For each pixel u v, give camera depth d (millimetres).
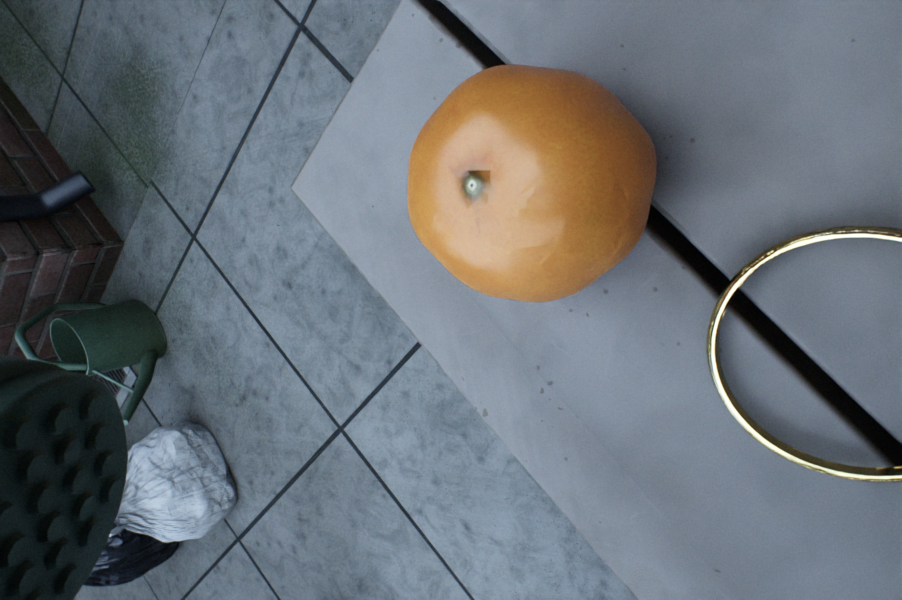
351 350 1309
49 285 1653
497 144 131
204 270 1533
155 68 1468
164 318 1676
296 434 1472
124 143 1602
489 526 1205
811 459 154
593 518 197
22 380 56
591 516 197
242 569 1731
